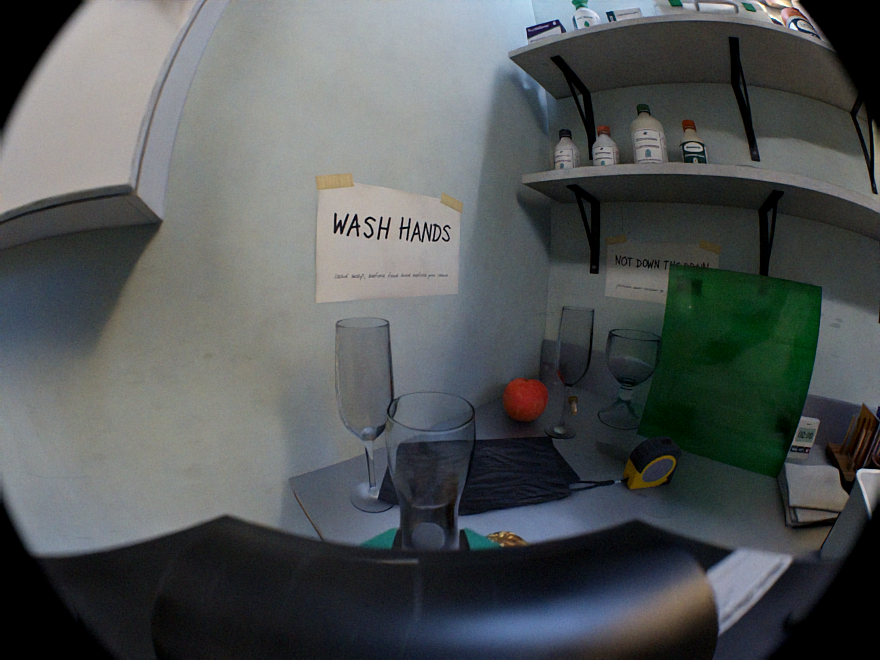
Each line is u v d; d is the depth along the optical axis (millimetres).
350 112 319
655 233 508
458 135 449
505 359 629
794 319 217
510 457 396
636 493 290
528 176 523
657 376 418
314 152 301
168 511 206
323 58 271
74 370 133
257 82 228
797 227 249
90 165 66
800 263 257
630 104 479
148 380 205
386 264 397
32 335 82
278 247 296
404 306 429
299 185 299
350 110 318
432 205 435
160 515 196
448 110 426
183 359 234
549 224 690
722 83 287
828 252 189
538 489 325
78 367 137
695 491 257
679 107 394
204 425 253
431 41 372
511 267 597
